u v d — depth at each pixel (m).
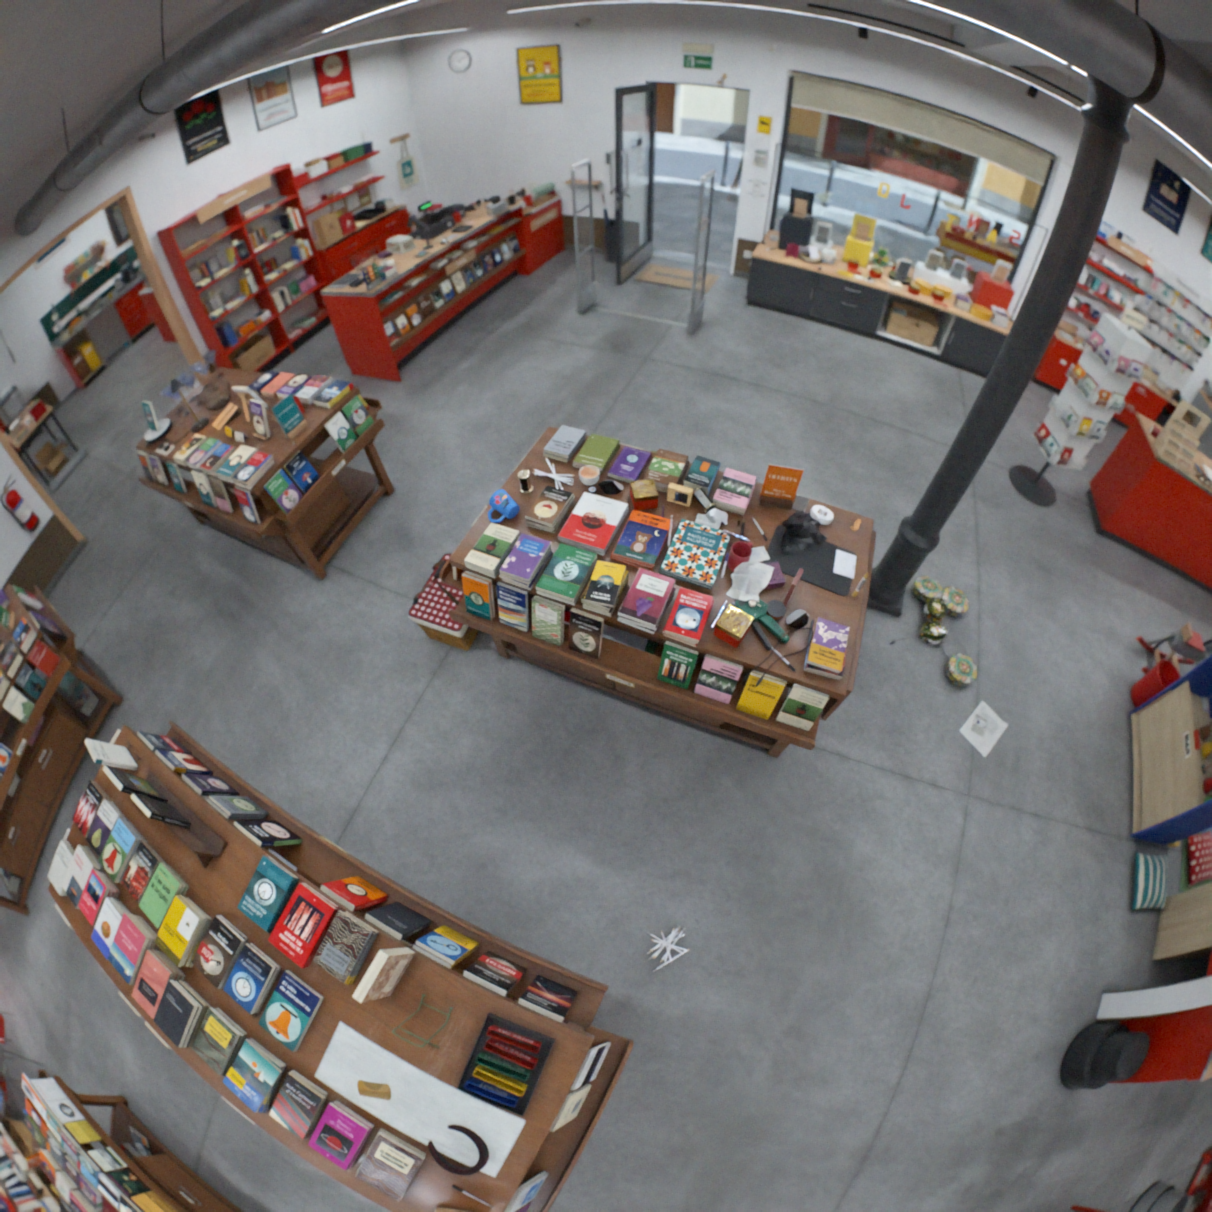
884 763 2.480
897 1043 1.708
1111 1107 1.090
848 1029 1.778
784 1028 1.808
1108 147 0.794
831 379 4.323
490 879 2.199
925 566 3.175
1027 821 2.243
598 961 2.004
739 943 2.037
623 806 2.399
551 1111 1.052
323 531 3.149
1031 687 2.677
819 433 3.884
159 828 1.427
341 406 2.753
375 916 1.386
